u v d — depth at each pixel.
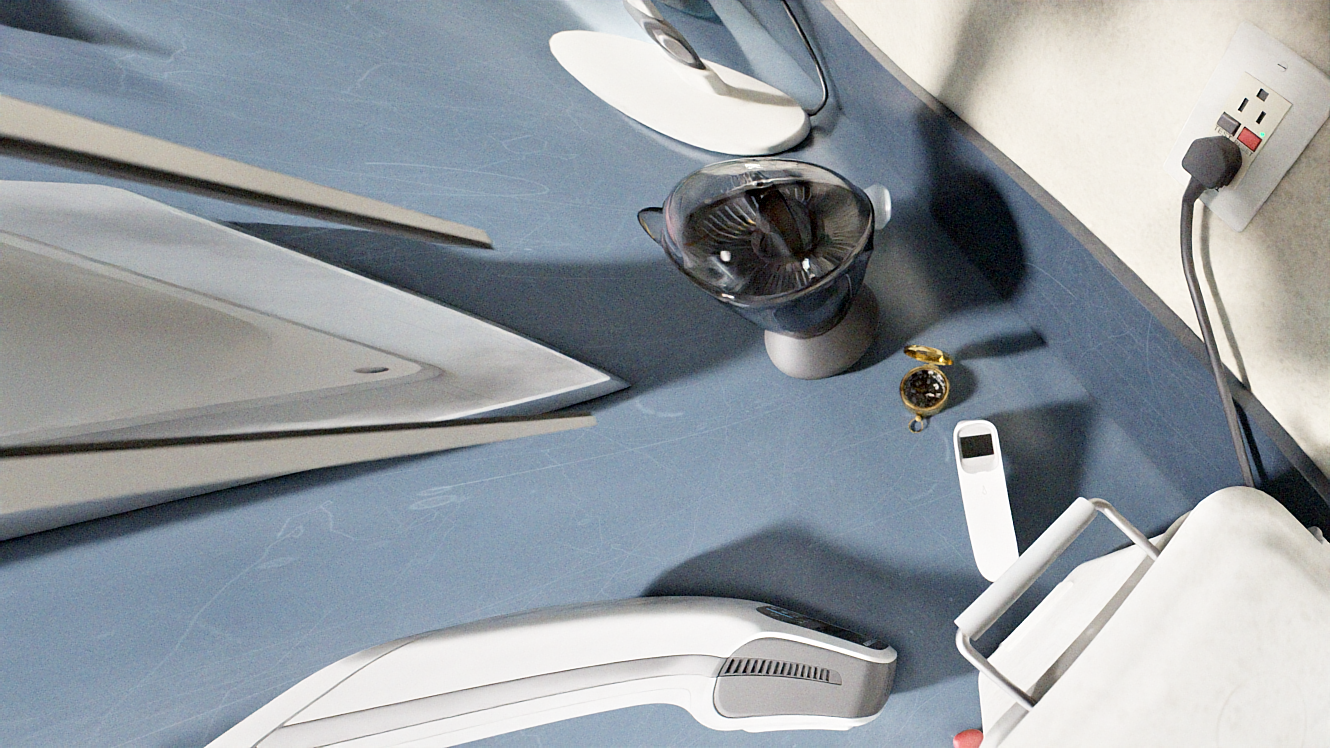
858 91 0.450
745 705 0.189
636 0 0.375
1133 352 0.363
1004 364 0.433
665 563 0.244
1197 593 0.143
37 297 0.222
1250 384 0.319
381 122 0.330
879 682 0.220
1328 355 0.258
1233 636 0.136
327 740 0.177
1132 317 0.339
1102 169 0.297
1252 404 0.315
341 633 0.217
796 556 0.277
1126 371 0.384
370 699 0.180
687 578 0.243
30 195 0.260
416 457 0.245
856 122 0.508
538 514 0.242
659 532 0.250
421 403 0.245
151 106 0.302
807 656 0.207
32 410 0.220
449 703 0.181
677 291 0.328
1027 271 0.405
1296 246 0.233
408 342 0.257
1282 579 0.156
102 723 0.205
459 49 0.378
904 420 0.369
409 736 0.179
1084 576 0.282
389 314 0.262
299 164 0.304
